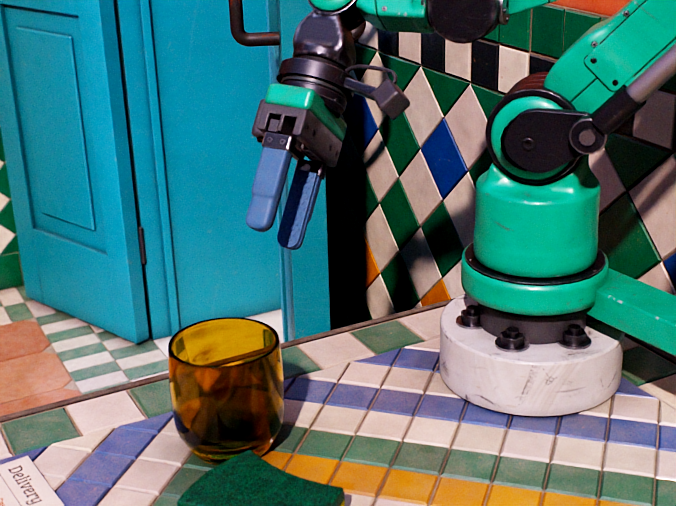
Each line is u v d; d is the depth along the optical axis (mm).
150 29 2301
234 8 1061
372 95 751
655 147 915
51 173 2545
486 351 794
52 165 2531
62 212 2567
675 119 888
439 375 858
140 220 2454
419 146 1265
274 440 774
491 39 1091
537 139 739
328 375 861
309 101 744
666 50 713
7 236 2821
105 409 820
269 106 753
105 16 2245
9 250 2836
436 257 1280
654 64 683
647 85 685
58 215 2582
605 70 726
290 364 880
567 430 777
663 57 679
